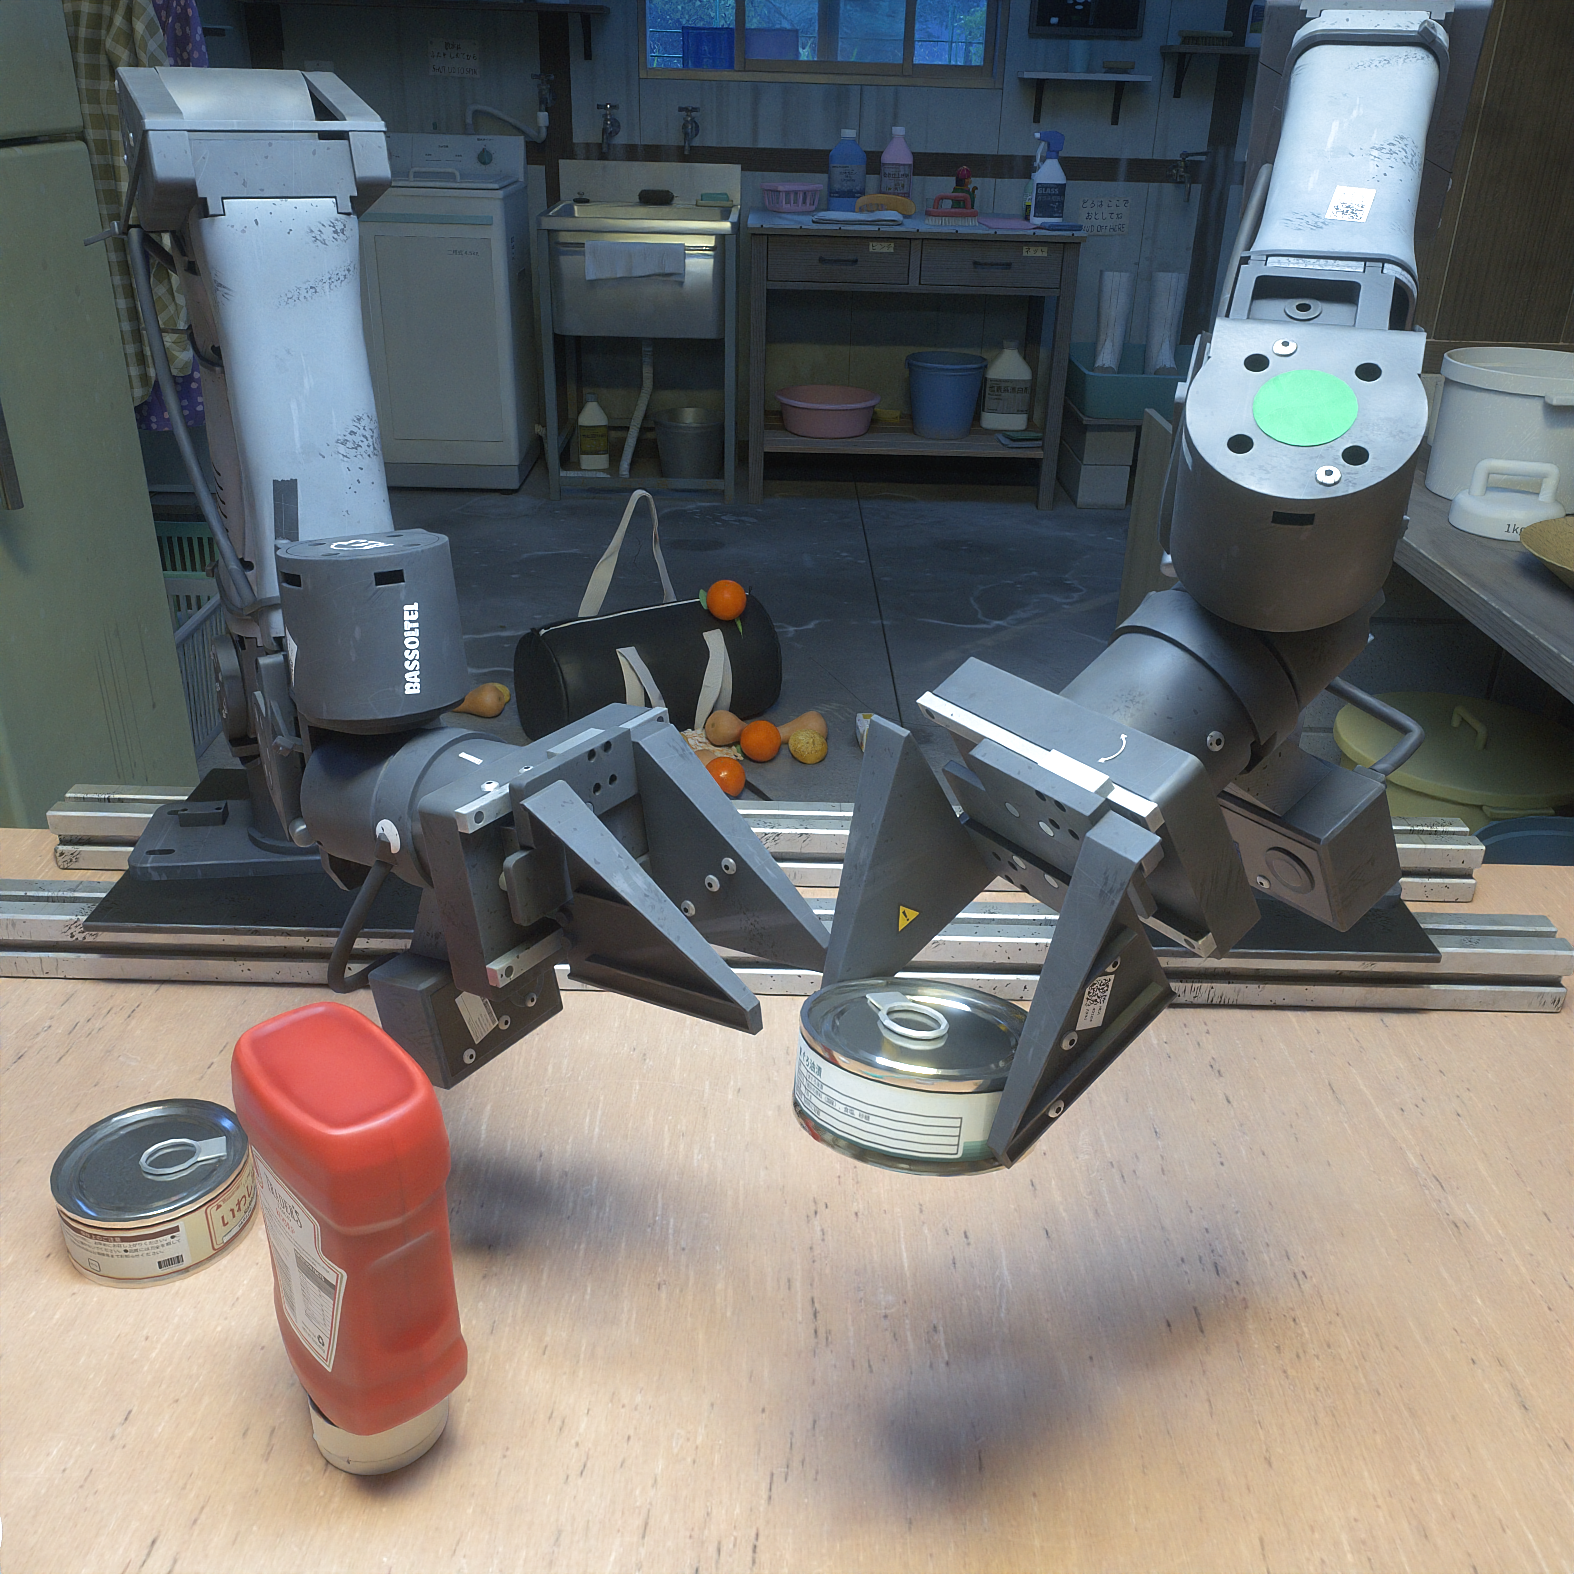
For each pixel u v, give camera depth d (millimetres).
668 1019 768
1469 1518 513
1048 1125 414
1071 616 3545
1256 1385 563
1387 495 368
